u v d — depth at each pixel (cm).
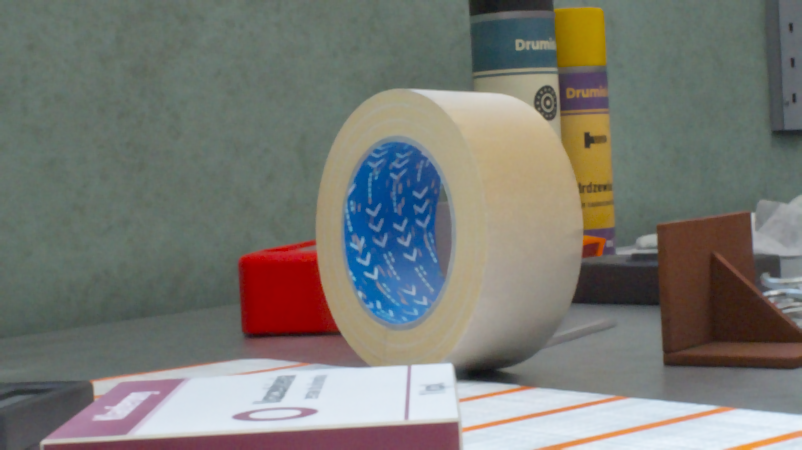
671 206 157.9
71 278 101.1
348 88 121.5
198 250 109.4
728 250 73.1
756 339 70.6
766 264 94.2
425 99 65.6
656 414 54.9
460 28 132.3
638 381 64.2
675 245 68.8
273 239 115.0
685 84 160.5
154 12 106.8
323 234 71.6
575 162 127.1
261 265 88.4
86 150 102.2
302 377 46.6
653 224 155.3
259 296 88.6
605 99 128.5
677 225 68.9
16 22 98.2
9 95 97.7
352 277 70.0
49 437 38.4
